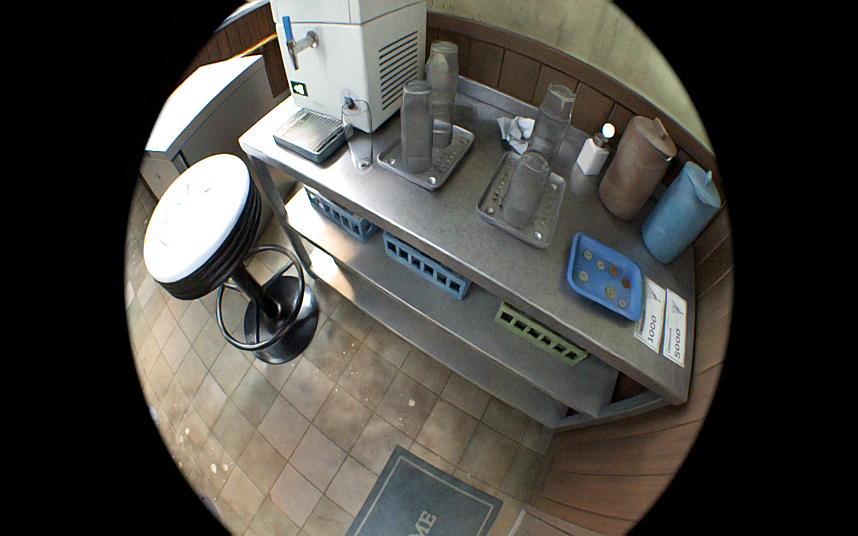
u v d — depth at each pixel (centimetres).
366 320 131.0
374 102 60.6
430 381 119.8
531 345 80.7
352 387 117.0
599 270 52.3
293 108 75.0
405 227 55.3
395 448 106.1
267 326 121.7
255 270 140.0
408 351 125.4
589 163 62.5
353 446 106.0
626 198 54.3
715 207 36.8
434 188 57.8
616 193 55.8
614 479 55.0
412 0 50.6
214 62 132.4
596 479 62.9
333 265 127.0
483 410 114.7
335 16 43.8
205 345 119.2
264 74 109.2
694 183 38.7
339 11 42.5
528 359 78.8
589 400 73.0
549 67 59.9
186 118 79.8
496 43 61.1
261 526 84.1
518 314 74.1
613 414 62.8
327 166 62.7
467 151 63.7
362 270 89.7
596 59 51.0
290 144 63.1
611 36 44.3
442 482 100.4
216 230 59.5
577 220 58.3
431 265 81.0
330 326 128.8
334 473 100.0
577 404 72.6
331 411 111.8
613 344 45.8
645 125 44.0
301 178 63.8
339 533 88.1
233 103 98.1
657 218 51.3
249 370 116.3
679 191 43.4
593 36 47.2
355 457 103.9
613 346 45.6
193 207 62.2
